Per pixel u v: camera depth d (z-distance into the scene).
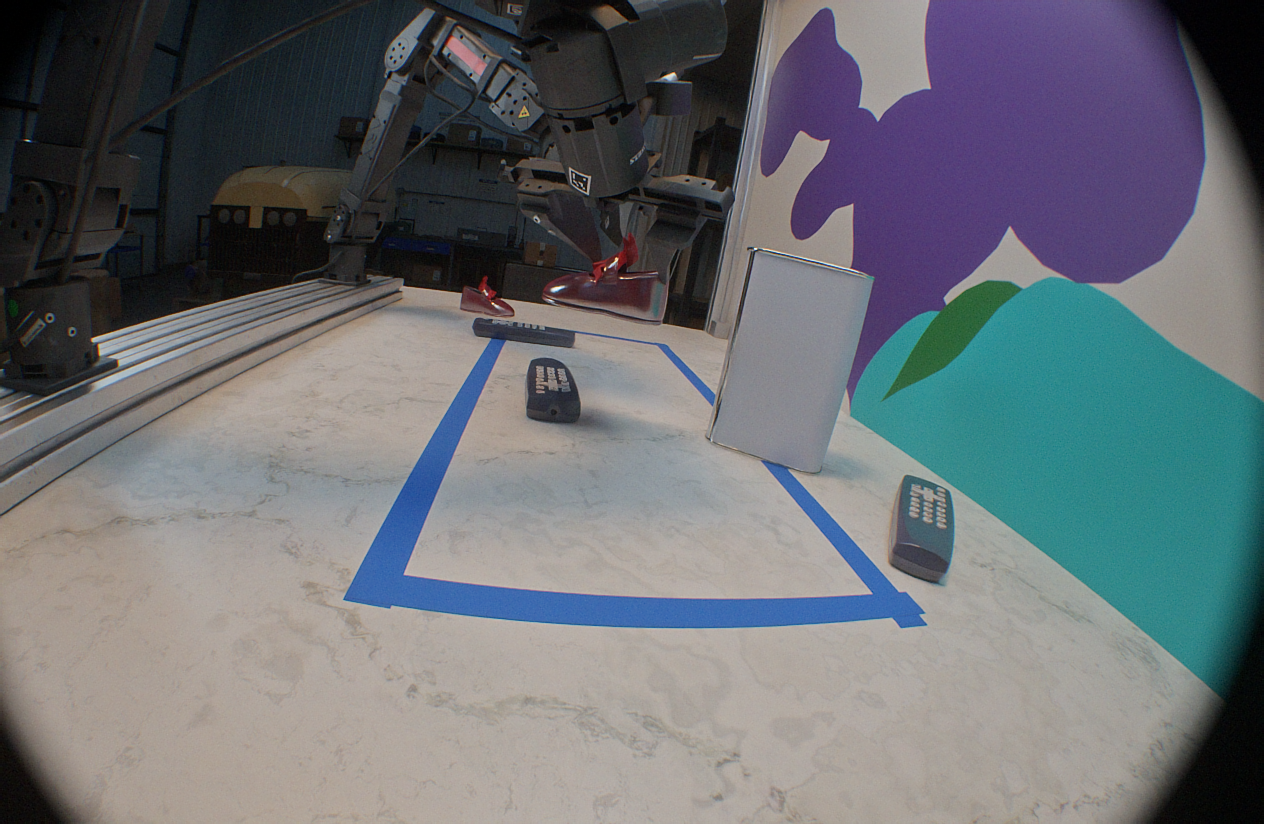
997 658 0.197
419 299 0.943
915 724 0.158
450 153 6.948
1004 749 0.140
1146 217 0.236
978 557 0.303
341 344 0.543
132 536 0.169
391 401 0.404
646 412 0.502
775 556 0.278
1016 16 0.333
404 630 0.176
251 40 5.697
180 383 0.304
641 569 0.248
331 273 0.719
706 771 0.137
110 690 0.100
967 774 0.131
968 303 0.446
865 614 0.231
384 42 6.172
